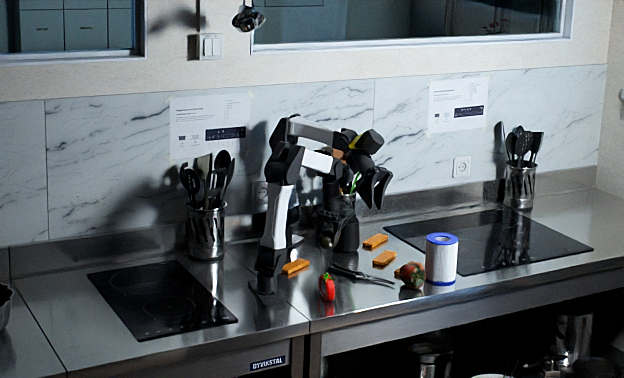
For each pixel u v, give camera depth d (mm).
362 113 3661
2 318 2655
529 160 4046
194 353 2701
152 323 2798
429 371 3729
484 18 7226
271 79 3435
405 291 3136
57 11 5293
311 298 3042
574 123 4264
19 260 3069
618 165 4287
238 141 3409
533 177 4053
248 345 2789
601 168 4377
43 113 3029
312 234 3600
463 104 3907
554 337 4086
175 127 3271
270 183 3000
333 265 3289
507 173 4066
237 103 3374
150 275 3134
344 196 3486
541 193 4221
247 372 2832
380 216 3785
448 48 3818
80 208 3161
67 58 3073
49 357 2580
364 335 3032
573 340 4108
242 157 3433
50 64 3016
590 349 4190
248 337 2783
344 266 3314
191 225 3274
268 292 3022
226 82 3346
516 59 4017
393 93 3716
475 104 3940
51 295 2957
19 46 5255
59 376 2504
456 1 6994
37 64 2994
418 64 3759
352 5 6433
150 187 3274
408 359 3748
